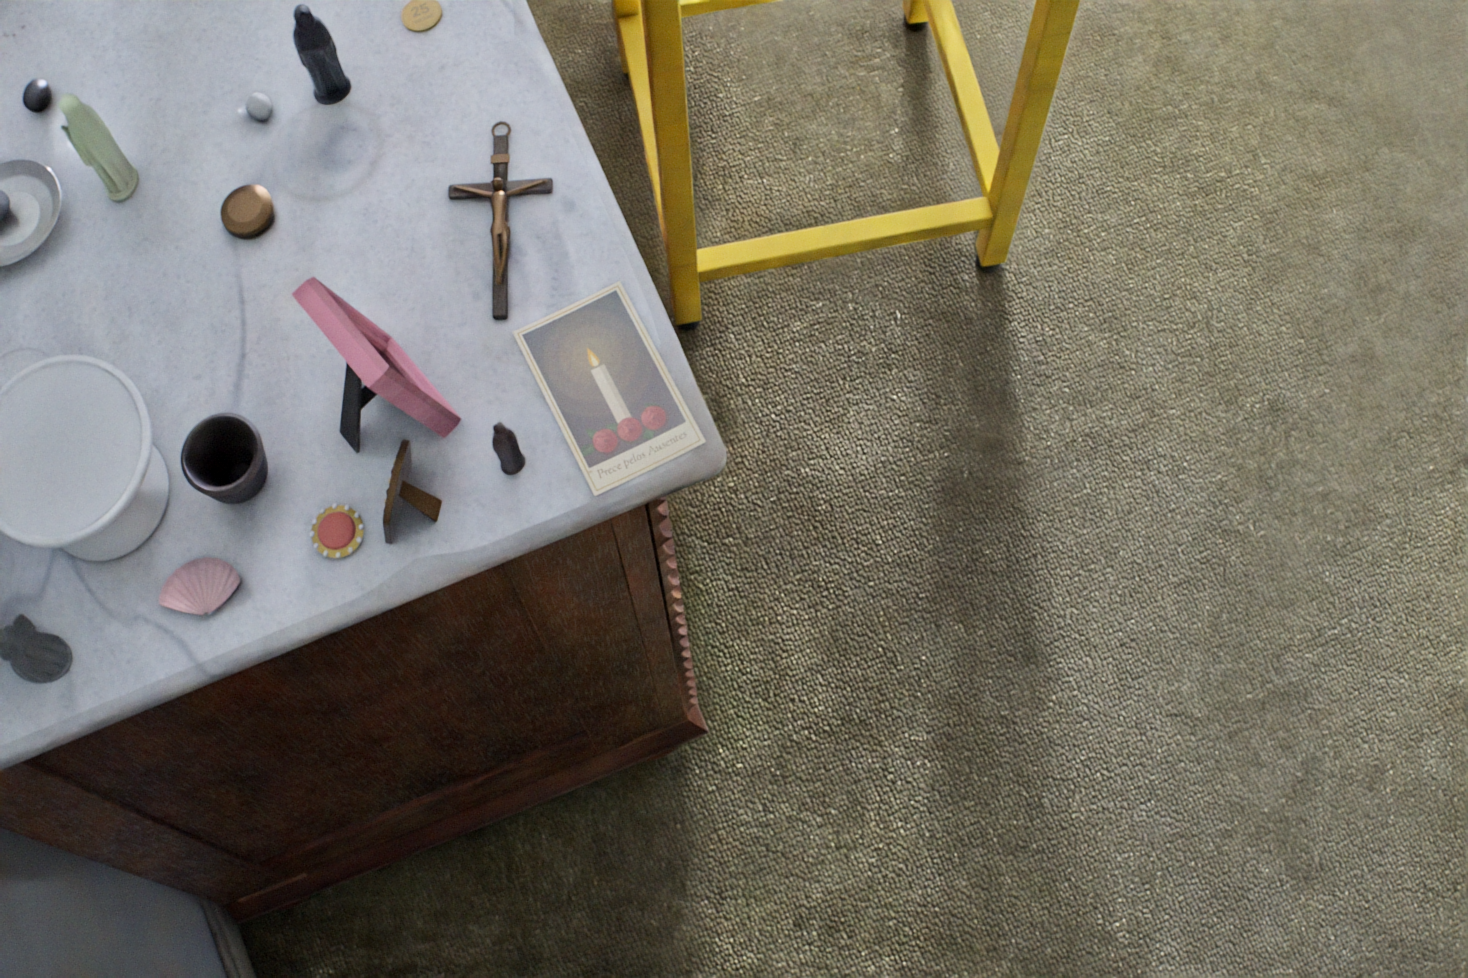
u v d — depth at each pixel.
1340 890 1.604
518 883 1.621
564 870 1.625
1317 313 1.805
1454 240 1.835
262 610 0.874
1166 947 1.591
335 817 1.422
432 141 0.962
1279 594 1.704
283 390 0.914
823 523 1.735
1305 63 1.911
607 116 1.891
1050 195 1.853
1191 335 1.798
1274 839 1.623
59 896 1.174
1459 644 1.683
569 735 1.493
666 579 1.170
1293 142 1.875
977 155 1.721
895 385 1.782
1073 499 1.740
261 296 0.932
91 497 0.816
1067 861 1.621
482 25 0.988
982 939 1.598
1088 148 1.873
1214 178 1.860
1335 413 1.767
